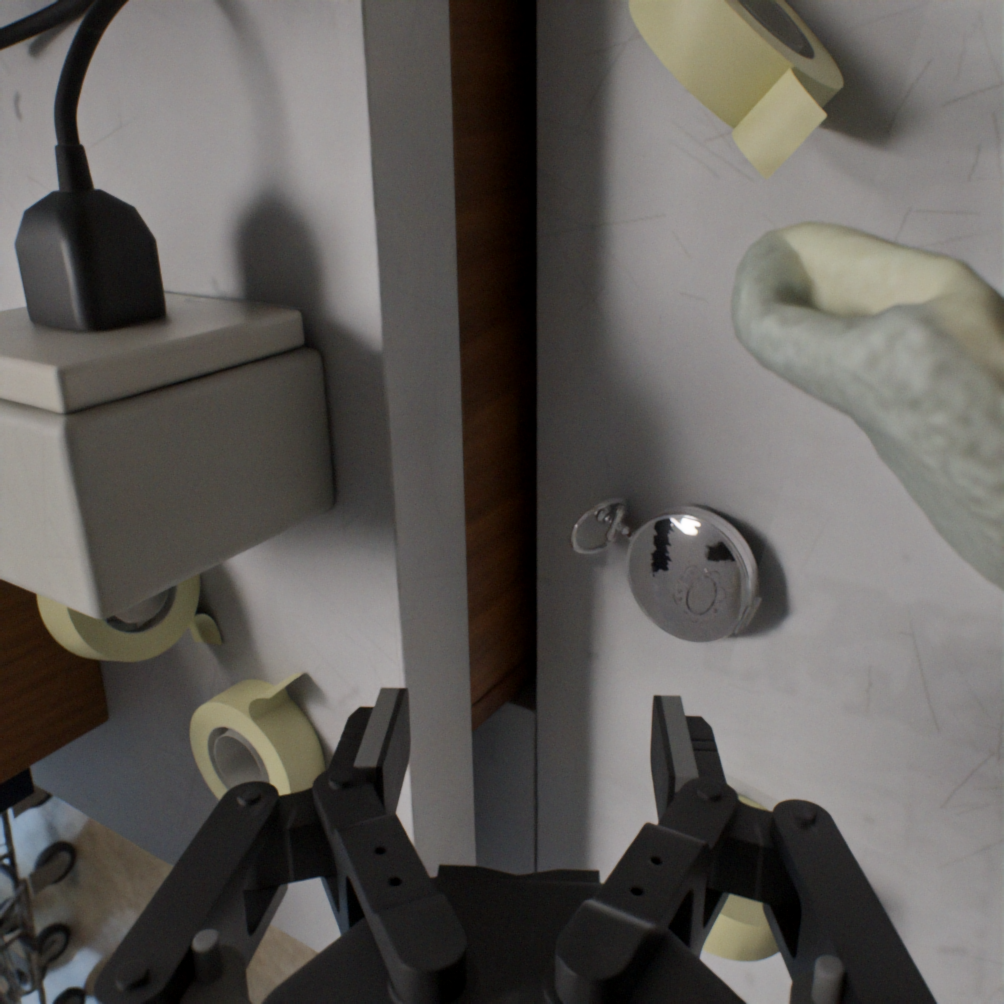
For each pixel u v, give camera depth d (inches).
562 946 6.06
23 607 15.77
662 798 8.69
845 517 11.68
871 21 9.82
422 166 11.15
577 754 15.43
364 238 10.85
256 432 11.01
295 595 13.65
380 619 12.82
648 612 13.19
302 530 13.10
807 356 4.27
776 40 8.82
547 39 11.78
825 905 6.78
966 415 3.71
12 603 15.59
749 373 11.76
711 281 11.64
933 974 13.11
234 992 6.45
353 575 12.82
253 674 14.86
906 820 12.57
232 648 14.95
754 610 12.45
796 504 11.98
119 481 9.59
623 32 11.24
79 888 112.26
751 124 8.77
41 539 9.80
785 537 12.20
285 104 10.84
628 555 13.14
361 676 13.43
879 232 10.42
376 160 10.48
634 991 6.09
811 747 13.00
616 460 13.21
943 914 12.72
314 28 10.29
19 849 118.52
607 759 15.11
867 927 6.59
